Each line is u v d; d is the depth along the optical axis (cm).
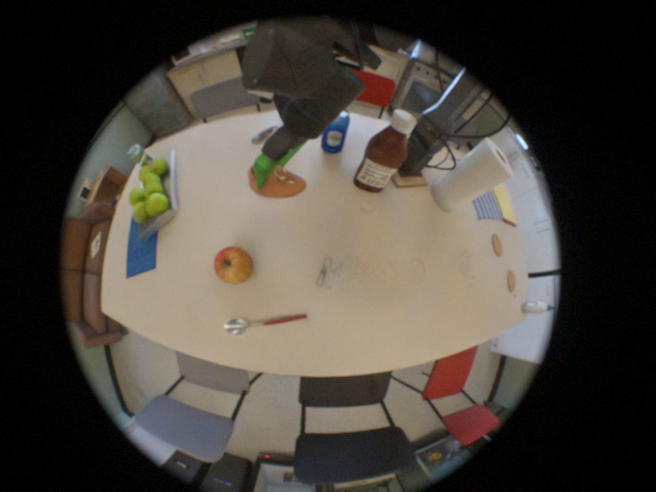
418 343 29.2
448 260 32.2
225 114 132.8
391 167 23.9
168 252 31.2
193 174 34.6
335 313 30.1
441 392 51.8
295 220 32.6
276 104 11.1
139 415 19.0
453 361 54.6
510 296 31.0
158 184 28.7
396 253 32.1
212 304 29.8
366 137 37.2
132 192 25.0
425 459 54.5
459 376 52.9
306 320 29.8
